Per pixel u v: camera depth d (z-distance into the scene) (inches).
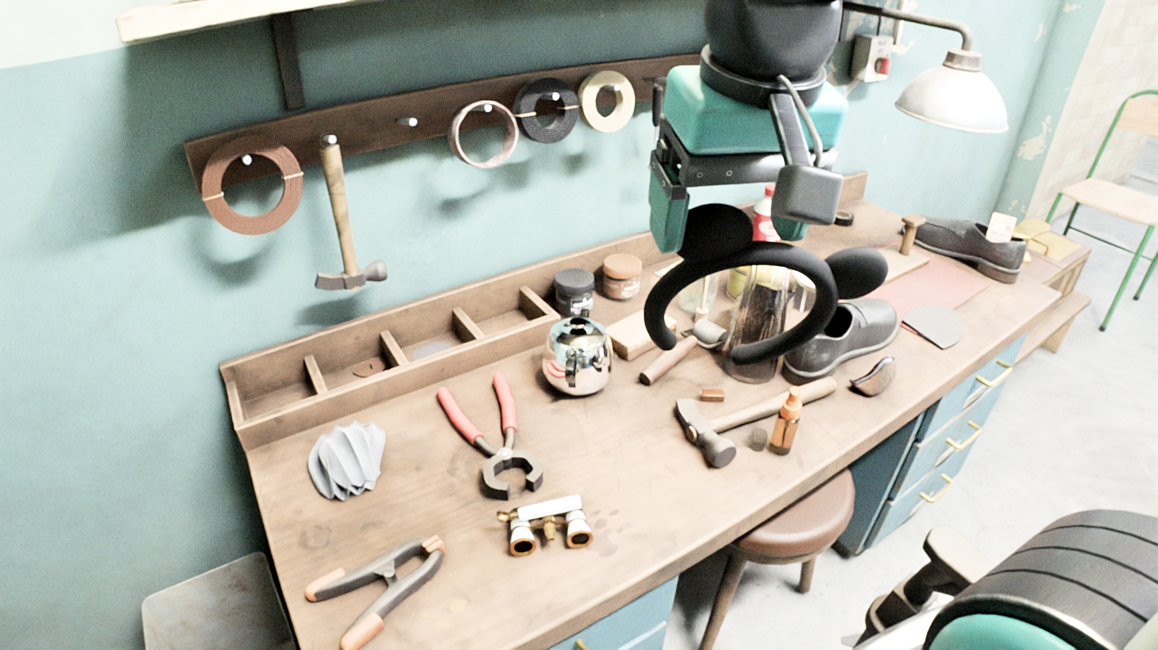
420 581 24.88
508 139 34.23
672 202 14.08
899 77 54.35
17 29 21.23
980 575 20.53
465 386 36.41
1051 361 75.73
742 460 31.12
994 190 79.17
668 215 14.36
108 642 38.37
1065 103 68.98
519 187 39.06
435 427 33.56
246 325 33.72
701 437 31.38
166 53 24.79
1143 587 7.09
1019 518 54.77
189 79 25.93
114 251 27.68
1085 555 7.89
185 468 35.71
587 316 37.56
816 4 11.18
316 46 28.42
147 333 30.61
